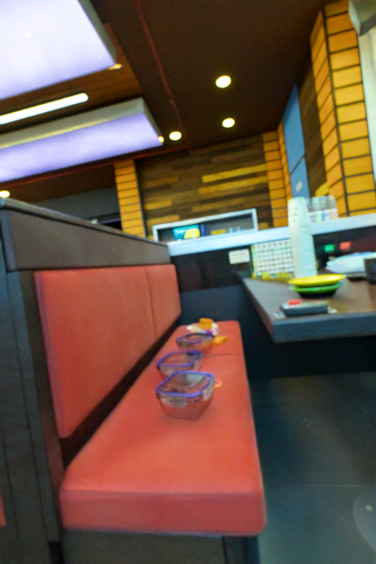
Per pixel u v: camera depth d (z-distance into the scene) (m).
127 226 5.115
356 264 1.261
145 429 0.732
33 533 0.579
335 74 2.417
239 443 0.628
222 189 4.876
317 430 1.327
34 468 0.570
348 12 2.382
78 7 1.826
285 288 1.067
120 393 0.991
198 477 0.549
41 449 0.564
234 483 0.528
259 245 1.921
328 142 2.648
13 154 3.651
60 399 0.608
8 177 4.355
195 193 4.962
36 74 2.345
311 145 3.191
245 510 0.510
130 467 0.599
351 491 0.973
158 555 0.563
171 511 0.537
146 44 2.550
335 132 2.467
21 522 0.582
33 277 0.594
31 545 0.581
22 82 2.413
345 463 1.103
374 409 1.430
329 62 2.421
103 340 0.800
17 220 0.580
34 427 0.565
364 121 2.394
